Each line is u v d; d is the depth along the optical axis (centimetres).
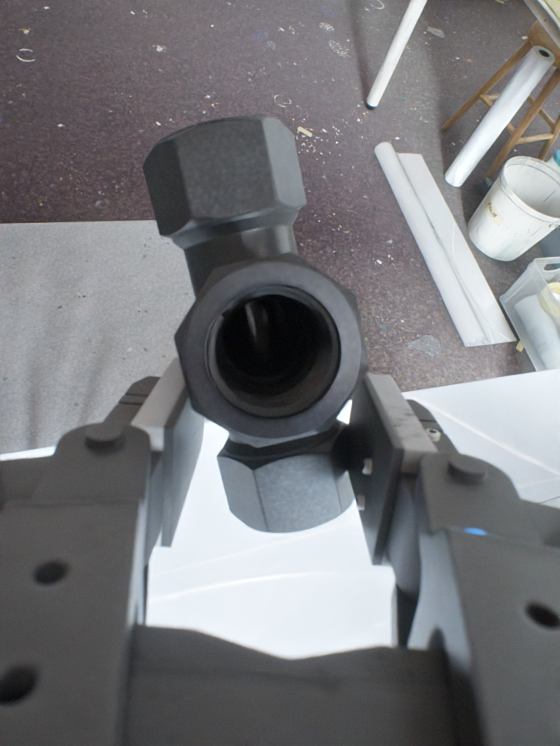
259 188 9.0
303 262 7.7
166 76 183.0
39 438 113.8
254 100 189.0
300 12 225.9
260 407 8.1
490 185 191.7
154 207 10.2
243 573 36.7
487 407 49.2
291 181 9.8
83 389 121.5
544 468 47.4
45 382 119.9
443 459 6.9
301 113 192.3
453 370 152.5
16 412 115.2
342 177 181.0
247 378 9.7
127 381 125.2
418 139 203.3
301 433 8.1
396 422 8.2
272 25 215.5
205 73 189.3
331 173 180.5
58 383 120.6
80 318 129.6
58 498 5.4
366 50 224.9
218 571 36.4
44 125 157.7
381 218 176.0
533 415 50.1
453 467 6.5
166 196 9.6
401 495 7.4
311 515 10.3
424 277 167.8
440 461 6.9
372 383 10.0
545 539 6.2
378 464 8.2
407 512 7.0
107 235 144.0
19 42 172.3
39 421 115.5
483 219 174.3
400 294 161.6
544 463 47.8
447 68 235.0
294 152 10.2
